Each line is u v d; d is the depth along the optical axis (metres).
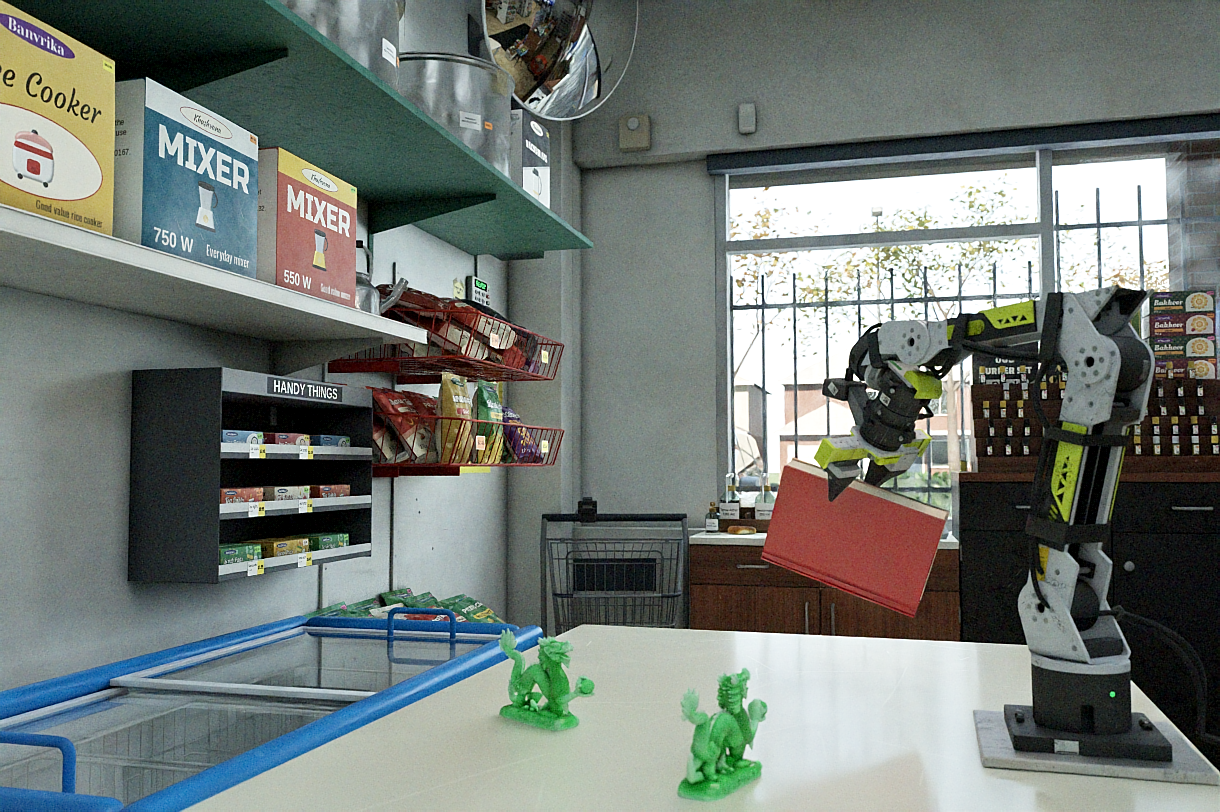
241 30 1.771
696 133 4.002
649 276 4.146
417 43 3.263
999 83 3.715
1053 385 3.450
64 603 1.822
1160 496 3.157
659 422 4.104
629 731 1.147
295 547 2.231
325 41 1.842
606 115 4.104
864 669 1.493
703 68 4.008
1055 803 0.900
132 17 1.719
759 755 1.051
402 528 3.106
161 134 1.612
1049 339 1.069
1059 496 1.068
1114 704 1.032
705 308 4.079
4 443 1.703
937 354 1.244
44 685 1.689
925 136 3.824
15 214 1.306
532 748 1.078
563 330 3.972
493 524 3.830
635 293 4.158
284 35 1.792
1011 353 1.107
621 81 4.094
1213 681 3.093
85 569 1.872
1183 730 3.107
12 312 1.723
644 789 0.941
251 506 2.027
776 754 1.054
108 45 1.833
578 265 4.184
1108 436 1.058
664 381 4.108
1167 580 3.140
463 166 2.576
